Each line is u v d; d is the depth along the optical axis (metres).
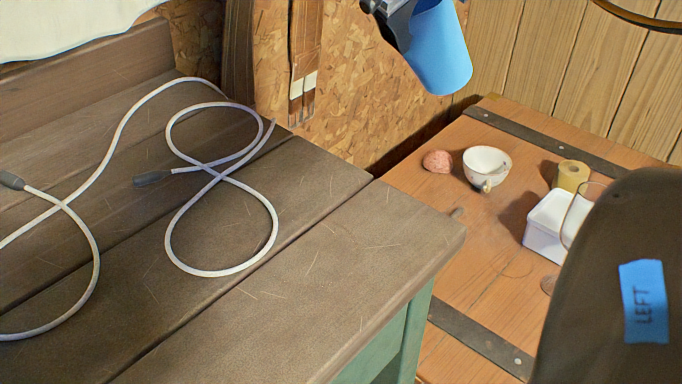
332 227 0.629
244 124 0.766
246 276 0.581
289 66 1.087
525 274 1.073
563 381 0.114
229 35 0.891
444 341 0.959
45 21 0.520
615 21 1.317
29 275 0.568
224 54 0.909
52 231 0.612
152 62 0.827
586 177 1.201
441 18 0.520
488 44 1.544
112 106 0.787
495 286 1.049
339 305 0.551
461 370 0.920
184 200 0.656
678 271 0.117
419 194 1.229
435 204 1.207
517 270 1.079
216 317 0.537
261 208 0.647
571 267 0.128
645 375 0.101
